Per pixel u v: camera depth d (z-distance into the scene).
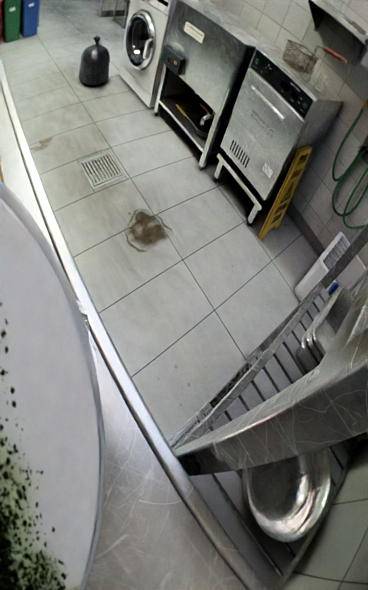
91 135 1.873
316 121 1.357
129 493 0.282
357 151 1.496
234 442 0.229
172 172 1.926
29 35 2.504
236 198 2.011
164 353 1.320
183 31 1.607
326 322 0.770
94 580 0.219
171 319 1.413
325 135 1.651
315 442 0.147
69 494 0.050
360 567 0.320
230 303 1.568
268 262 1.814
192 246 1.670
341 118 1.506
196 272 1.593
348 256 0.801
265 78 1.344
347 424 0.123
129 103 2.206
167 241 1.630
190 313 1.462
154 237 1.613
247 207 2.005
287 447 0.171
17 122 0.484
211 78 1.601
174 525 0.277
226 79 1.517
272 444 0.184
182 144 2.124
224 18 1.543
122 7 3.357
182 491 0.294
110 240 1.513
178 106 2.091
